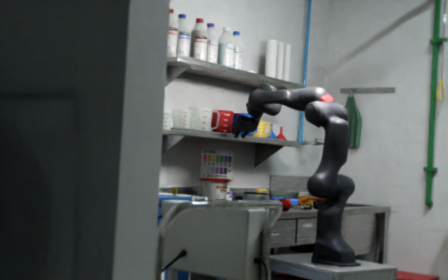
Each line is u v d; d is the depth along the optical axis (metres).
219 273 2.026
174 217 1.628
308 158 4.678
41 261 1.611
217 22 3.834
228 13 3.913
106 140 1.502
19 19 1.713
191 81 3.669
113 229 1.467
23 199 1.664
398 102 4.487
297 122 4.550
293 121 4.509
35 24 1.674
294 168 4.536
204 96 3.761
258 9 4.150
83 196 1.537
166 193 3.472
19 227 1.667
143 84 1.517
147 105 1.529
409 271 4.379
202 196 3.628
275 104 3.387
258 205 1.879
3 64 1.743
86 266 1.518
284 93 3.232
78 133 1.558
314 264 2.933
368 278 2.878
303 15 4.571
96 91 1.530
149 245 1.548
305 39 4.601
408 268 4.384
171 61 3.235
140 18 1.504
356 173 4.638
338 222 3.018
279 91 3.256
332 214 3.008
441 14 4.348
